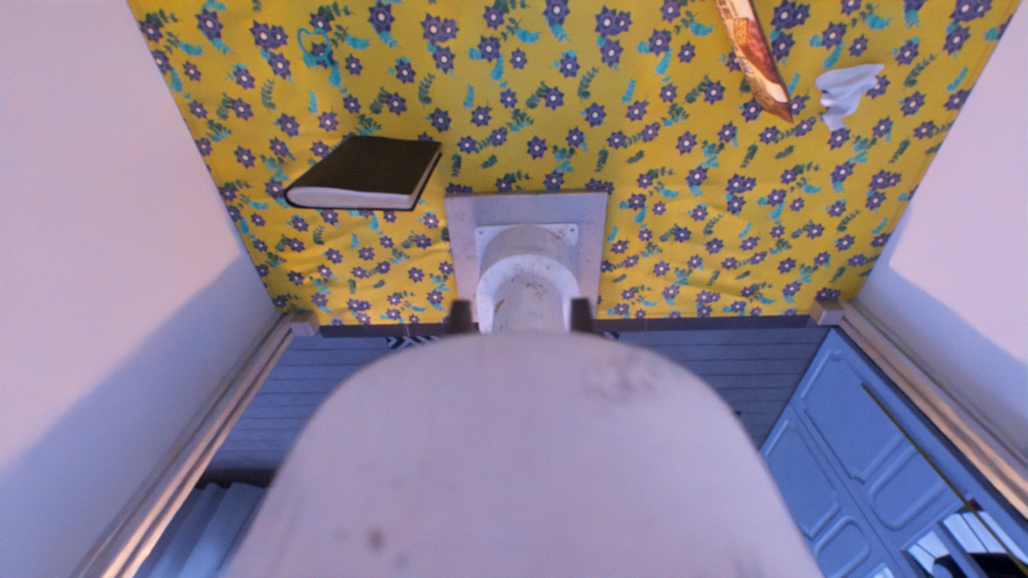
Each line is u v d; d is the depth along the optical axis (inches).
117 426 14.75
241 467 86.91
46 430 12.60
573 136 18.27
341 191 13.50
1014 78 15.56
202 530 82.48
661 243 21.40
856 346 59.27
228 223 20.47
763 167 19.03
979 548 76.26
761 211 20.31
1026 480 14.55
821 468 65.11
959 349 17.80
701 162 18.91
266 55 16.50
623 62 16.56
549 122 17.93
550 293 17.26
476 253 21.07
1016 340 15.70
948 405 17.22
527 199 19.33
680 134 18.19
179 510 84.91
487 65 16.66
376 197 13.62
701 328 24.94
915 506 49.57
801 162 18.88
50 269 12.81
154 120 16.52
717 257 21.87
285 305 23.95
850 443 59.25
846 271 22.34
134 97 15.70
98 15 14.44
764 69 14.69
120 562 13.59
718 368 68.64
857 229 20.86
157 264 16.50
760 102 16.79
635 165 19.01
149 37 16.16
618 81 16.97
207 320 18.99
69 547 13.14
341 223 20.84
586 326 3.24
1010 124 15.73
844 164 18.92
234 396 18.99
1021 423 15.61
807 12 15.55
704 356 67.04
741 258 21.90
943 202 18.33
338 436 1.99
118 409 14.80
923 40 16.06
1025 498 14.72
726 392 72.11
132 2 15.50
